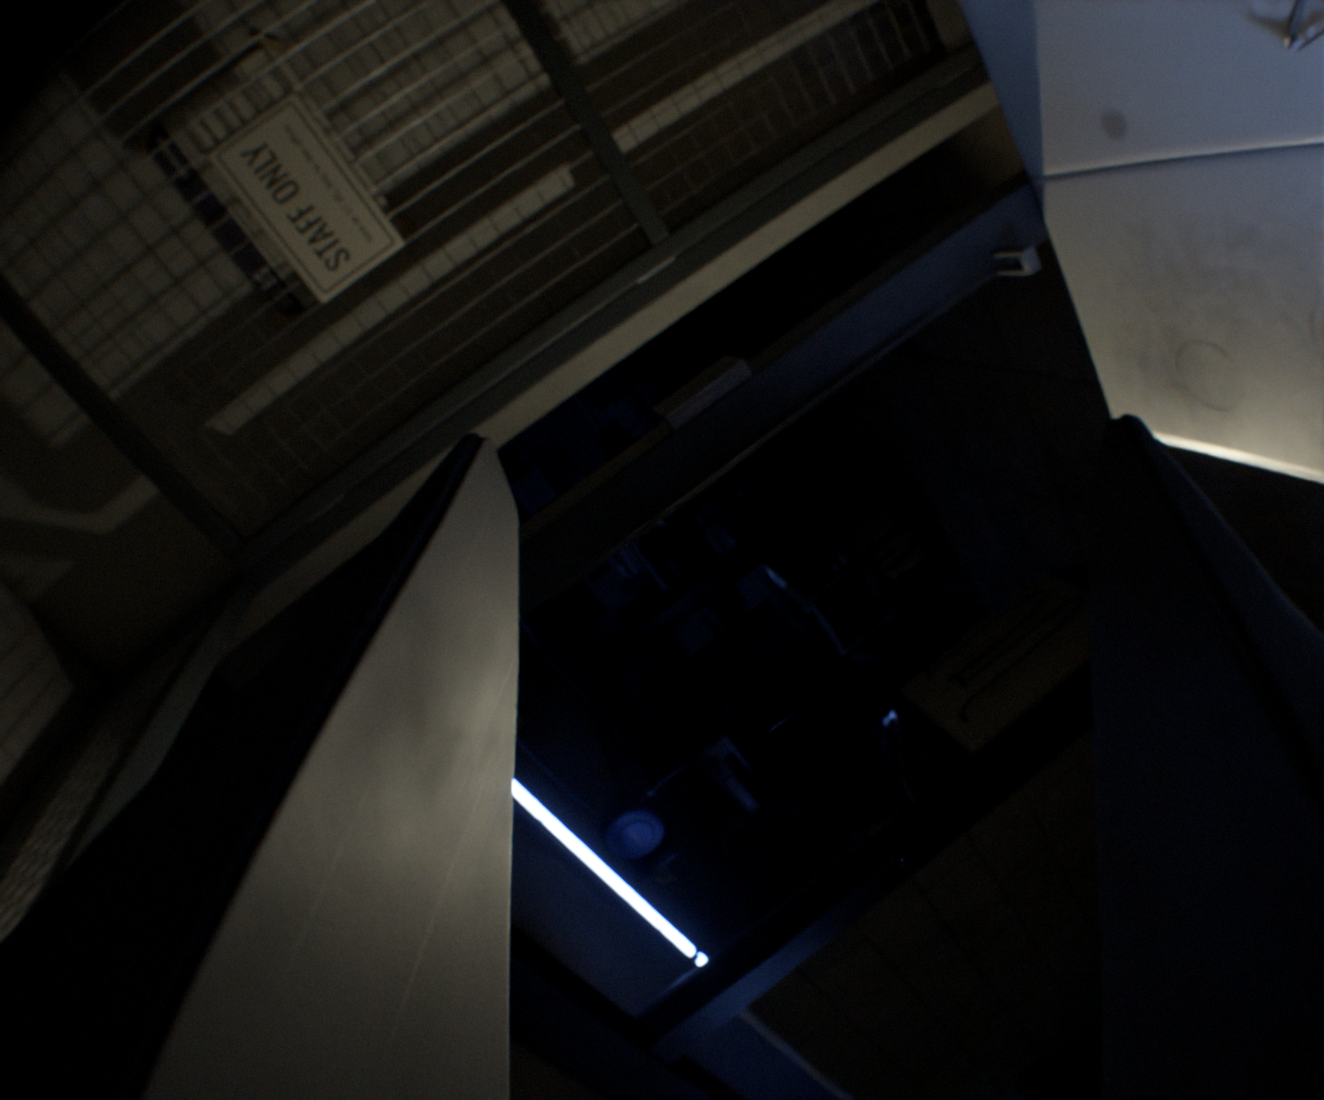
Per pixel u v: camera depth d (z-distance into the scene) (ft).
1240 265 1.730
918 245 2.227
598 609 43.848
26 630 4.532
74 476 4.542
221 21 3.981
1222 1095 0.187
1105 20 1.583
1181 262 1.881
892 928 8.081
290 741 0.182
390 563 0.225
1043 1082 9.149
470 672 0.261
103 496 4.650
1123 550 0.246
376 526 5.372
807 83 5.341
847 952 7.962
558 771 14.110
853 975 8.132
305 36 4.190
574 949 9.362
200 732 0.185
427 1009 0.234
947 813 7.720
